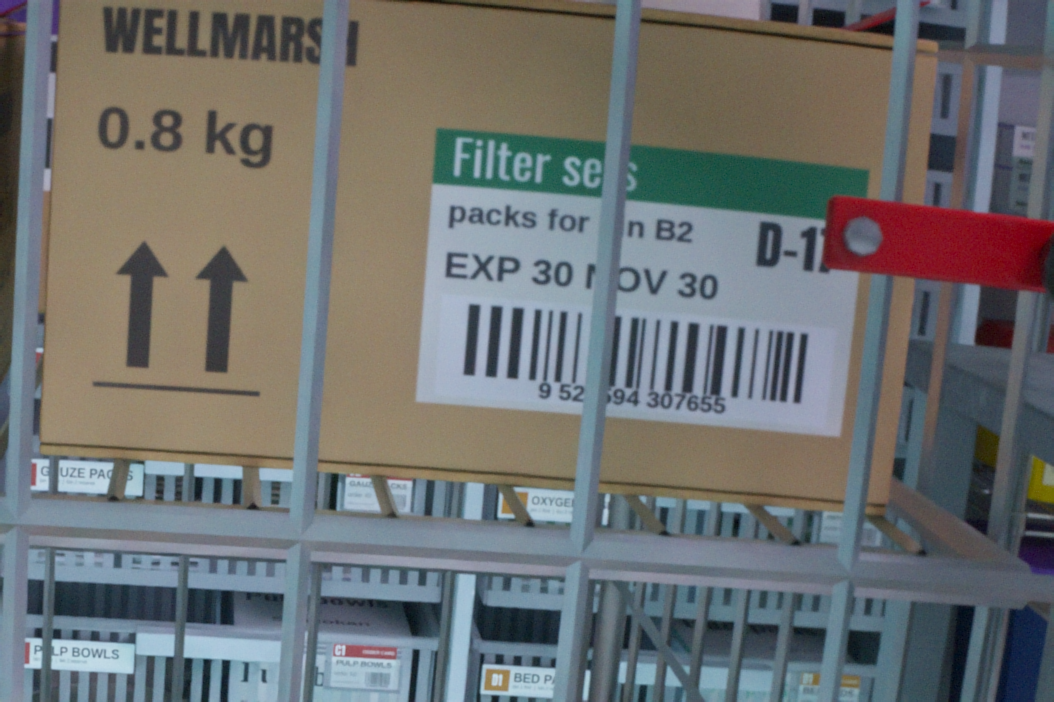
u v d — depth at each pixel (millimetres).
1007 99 3065
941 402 820
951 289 803
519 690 2894
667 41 679
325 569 2926
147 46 689
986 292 3163
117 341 721
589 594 1464
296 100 692
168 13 685
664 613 1297
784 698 2972
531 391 719
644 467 725
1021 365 727
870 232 584
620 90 594
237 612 3041
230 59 689
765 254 699
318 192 606
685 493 727
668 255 702
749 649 3014
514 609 3307
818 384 712
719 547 680
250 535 637
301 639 650
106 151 701
